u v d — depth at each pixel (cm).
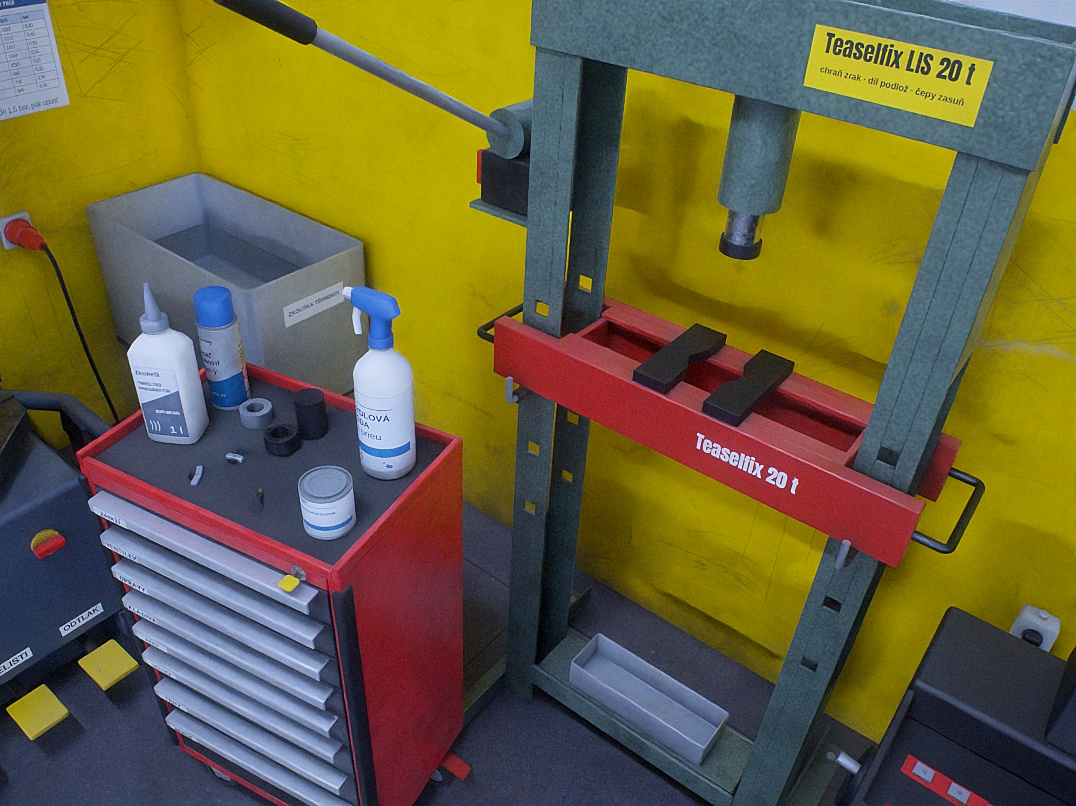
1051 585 154.5
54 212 239.5
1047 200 127.8
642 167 170.8
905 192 140.9
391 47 198.5
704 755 173.9
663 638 222.4
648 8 107.3
